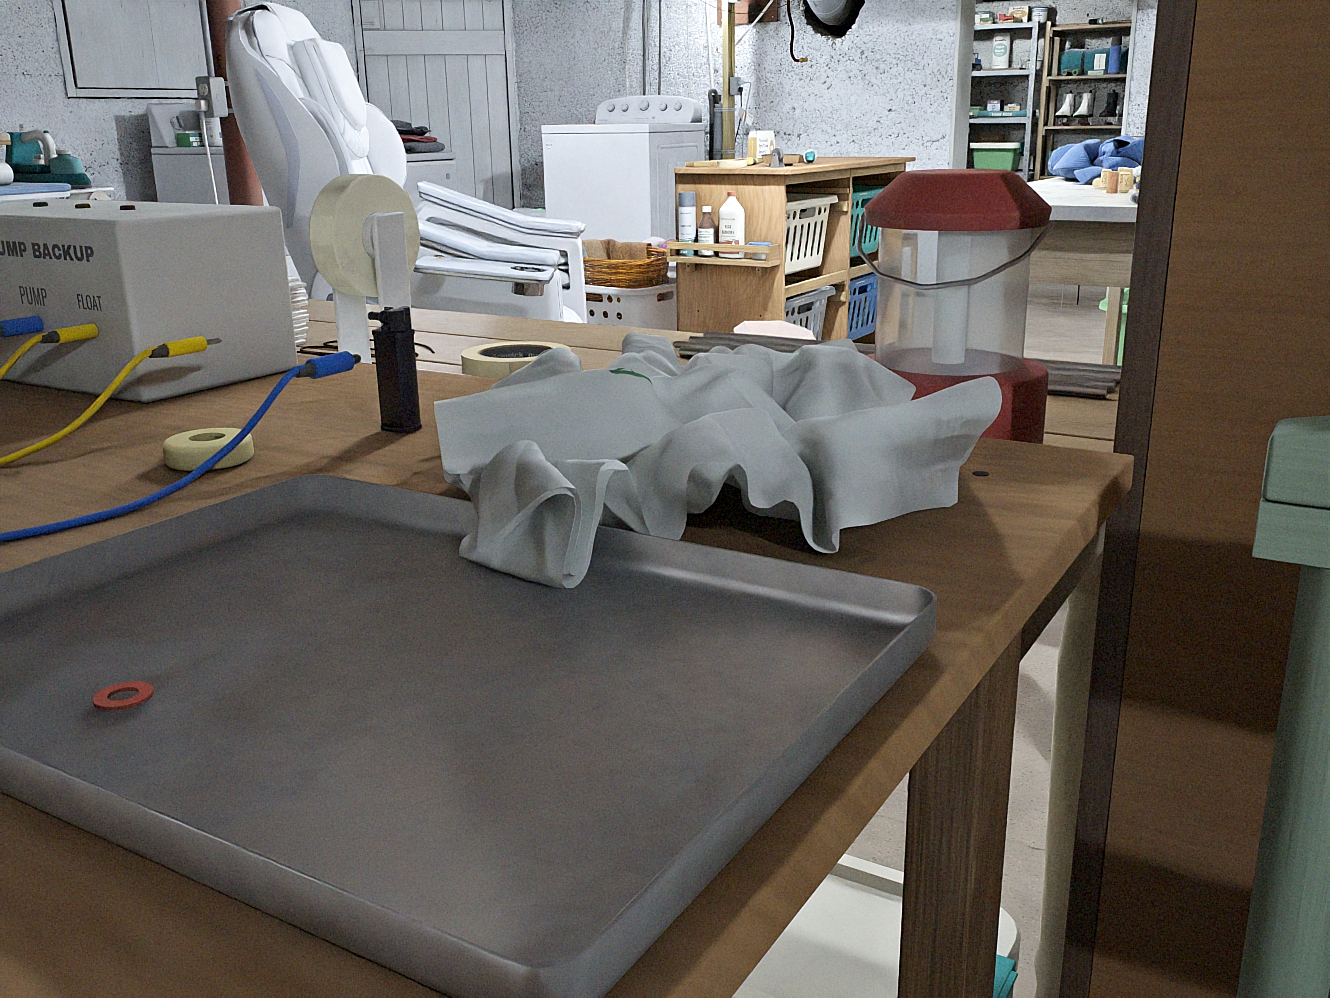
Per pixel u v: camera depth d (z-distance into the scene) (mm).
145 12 6588
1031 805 1870
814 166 4454
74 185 2985
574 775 322
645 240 6101
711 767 324
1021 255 737
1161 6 601
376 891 274
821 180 4883
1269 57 583
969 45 6783
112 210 817
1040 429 789
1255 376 624
